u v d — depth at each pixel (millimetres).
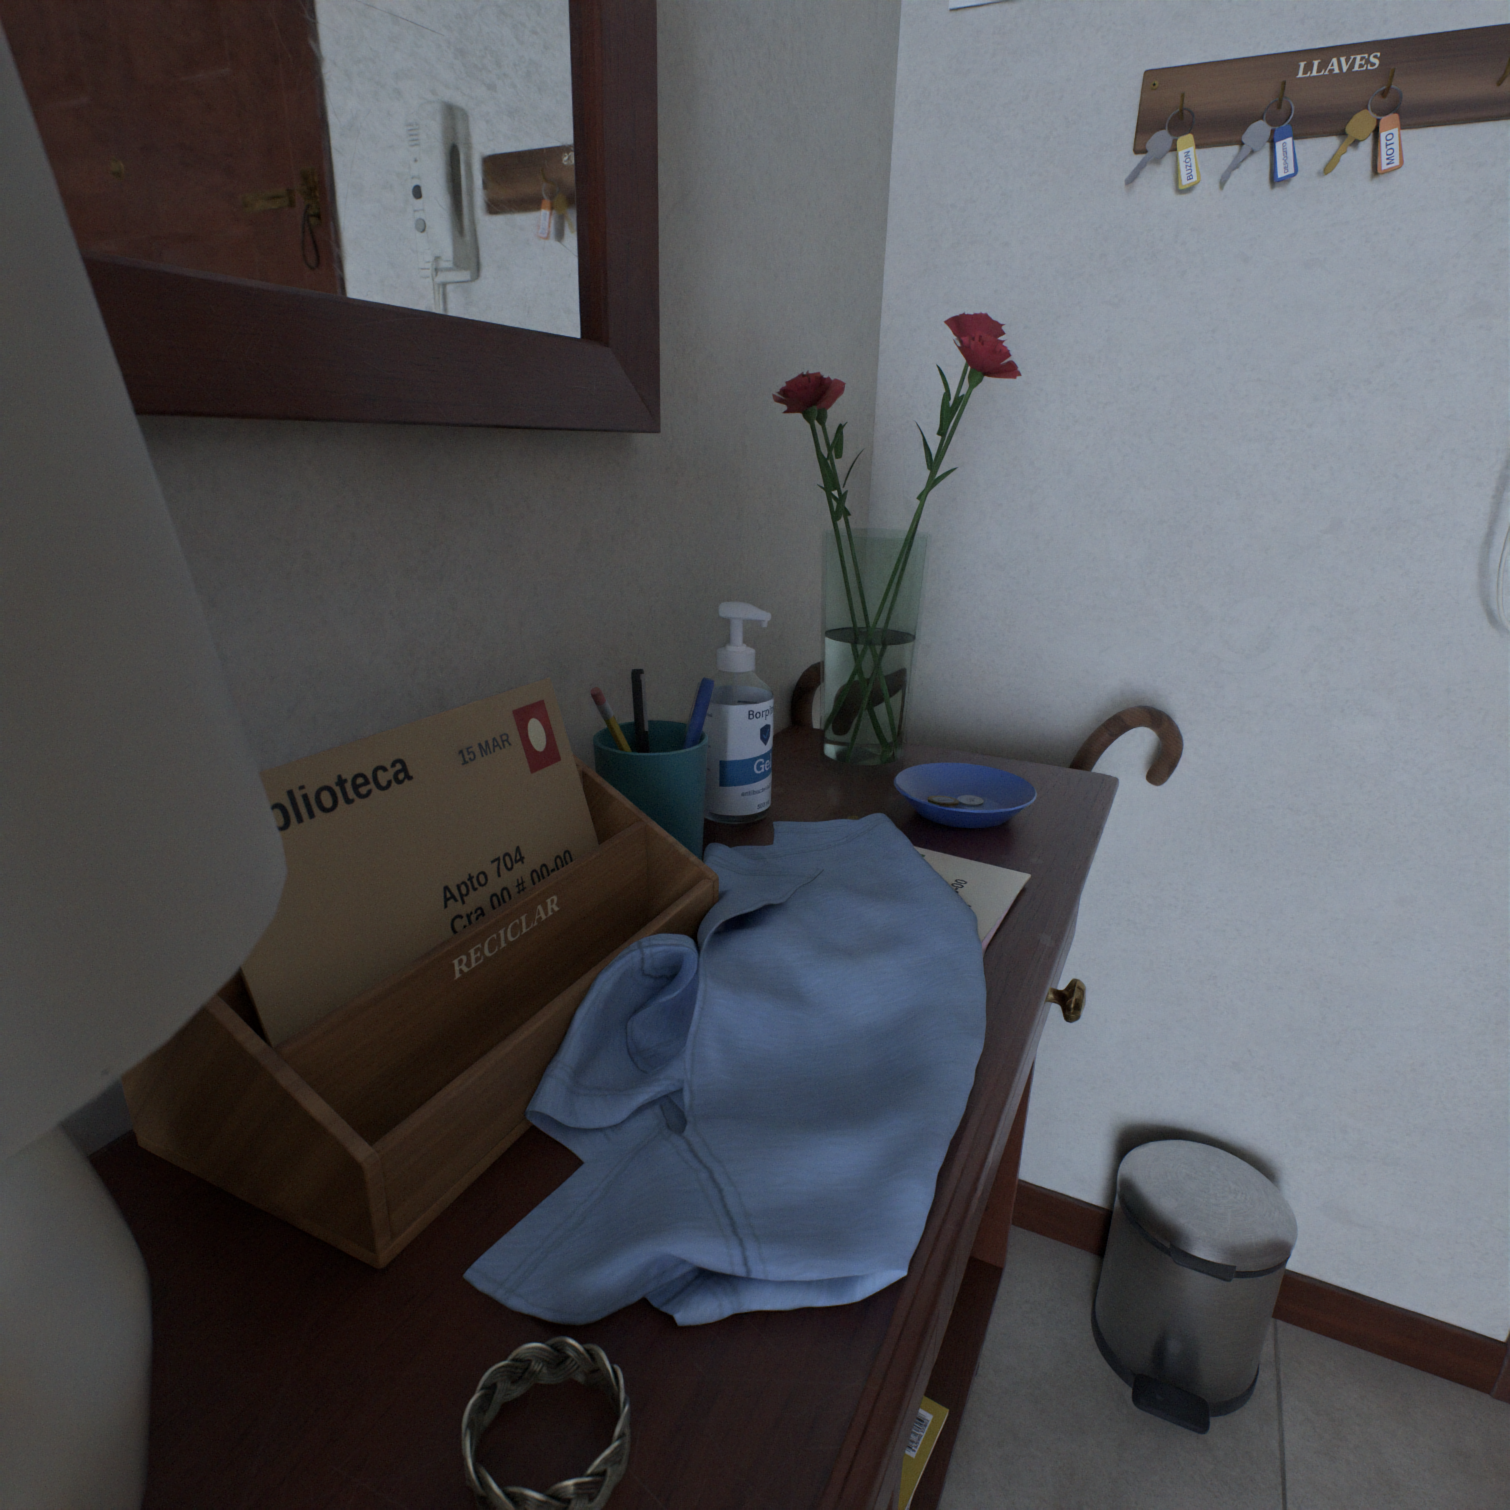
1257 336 953
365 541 488
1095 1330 1217
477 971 442
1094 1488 1048
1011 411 1074
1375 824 1040
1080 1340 1222
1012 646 1153
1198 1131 1238
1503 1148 1083
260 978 377
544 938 487
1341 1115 1151
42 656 125
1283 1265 1069
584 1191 384
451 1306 336
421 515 520
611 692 722
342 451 467
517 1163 402
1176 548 1043
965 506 1127
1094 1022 1255
